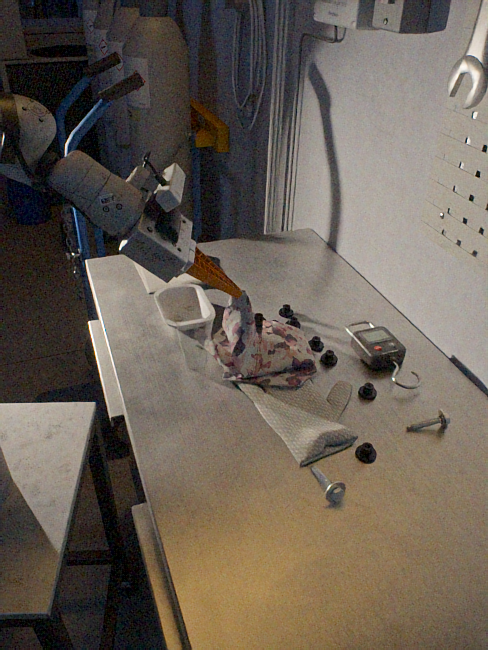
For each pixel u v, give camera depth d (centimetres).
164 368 91.9
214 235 228.6
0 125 61.5
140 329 101.0
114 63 153.9
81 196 70.3
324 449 77.5
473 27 73.0
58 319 257.2
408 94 93.6
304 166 137.2
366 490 72.2
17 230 335.5
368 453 76.1
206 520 67.7
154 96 178.8
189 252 78.9
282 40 128.6
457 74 70.9
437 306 97.4
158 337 99.1
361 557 64.0
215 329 101.7
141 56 171.9
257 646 55.3
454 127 80.4
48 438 98.9
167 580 67.2
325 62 117.7
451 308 93.8
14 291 276.7
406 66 92.6
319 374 91.8
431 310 99.2
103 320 103.0
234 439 79.1
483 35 65.8
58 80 324.1
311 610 58.6
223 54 177.4
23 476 91.6
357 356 96.1
